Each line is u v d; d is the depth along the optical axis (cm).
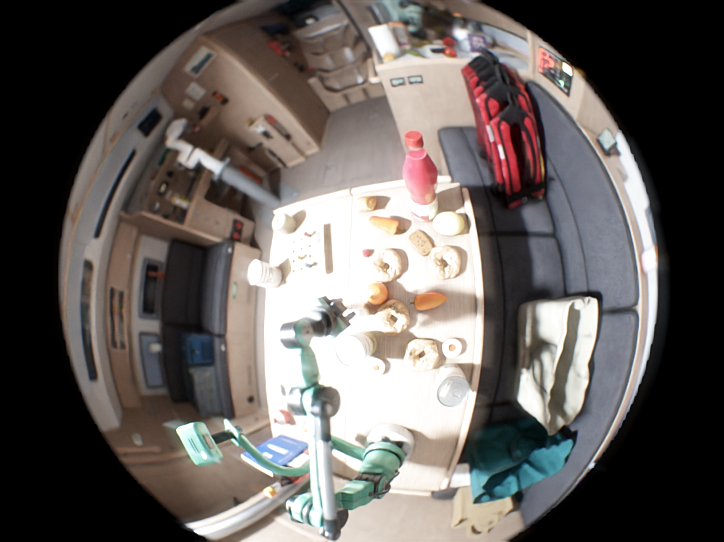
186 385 107.5
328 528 6.6
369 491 19.4
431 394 41.8
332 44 97.7
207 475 43.9
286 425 56.3
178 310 123.7
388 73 51.0
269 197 164.1
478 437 45.5
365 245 56.1
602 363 16.0
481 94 32.7
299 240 63.2
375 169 144.5
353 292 55.0
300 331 23.4
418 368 42.0
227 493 43.0
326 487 11.2
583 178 23.9
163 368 106.6
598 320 24.0
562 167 34.7
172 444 43.5
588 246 30.5
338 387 51.6
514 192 55.6
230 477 58.3
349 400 49.6
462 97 55.7
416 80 52.5
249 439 99.4
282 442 49.9
